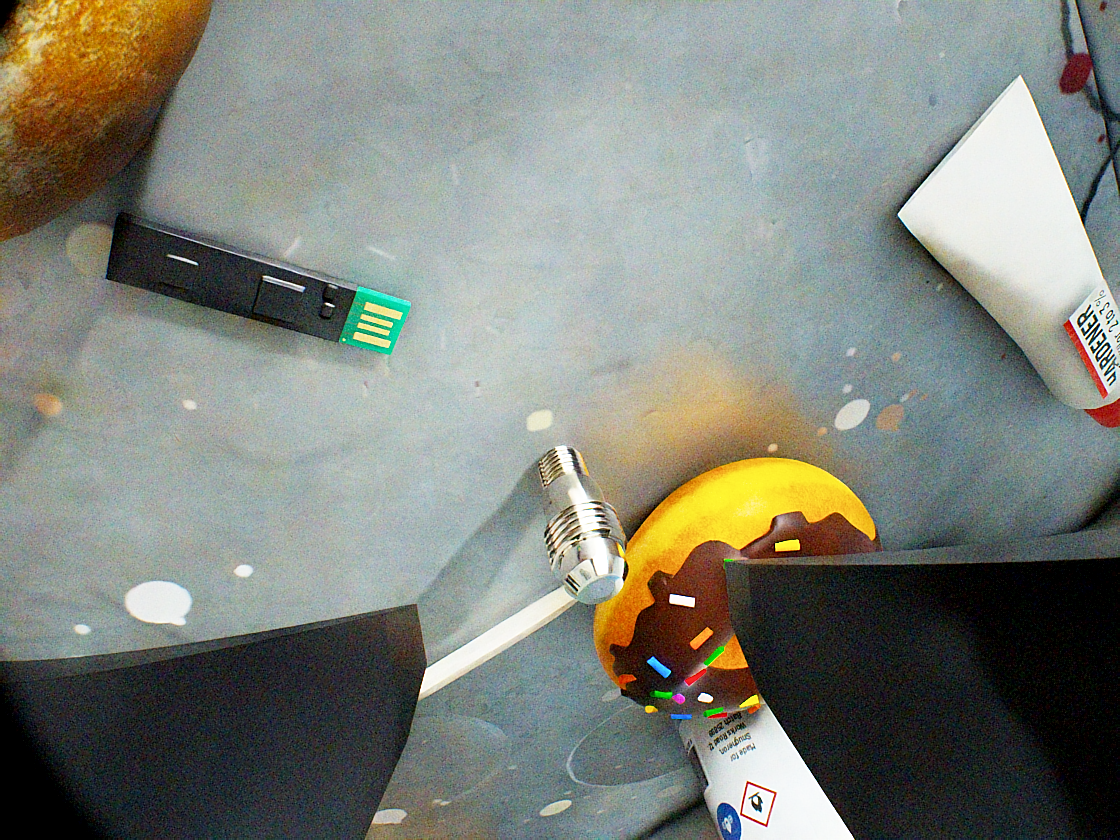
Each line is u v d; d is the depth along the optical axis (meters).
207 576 0.149
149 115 0.071
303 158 0.104
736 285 0.150
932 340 0.186
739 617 0.092
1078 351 0.170
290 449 0.136
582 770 0.285
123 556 0.137
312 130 0.102
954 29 0.129
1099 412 0.202
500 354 0.140
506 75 0.108
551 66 0.109
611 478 0.175
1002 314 0.168
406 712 0.081
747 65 0.120
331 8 0.093
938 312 0.179
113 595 0.143
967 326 0.187
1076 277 0.162
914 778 0.051
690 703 0.187
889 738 0.054
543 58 0.108
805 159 0.137
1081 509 0.302
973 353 0.196
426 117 0.107
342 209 0.112
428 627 0.187
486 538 0.173
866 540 0.174
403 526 0.160
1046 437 0.245
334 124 0.103
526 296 0.134
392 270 0.121
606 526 0.138
